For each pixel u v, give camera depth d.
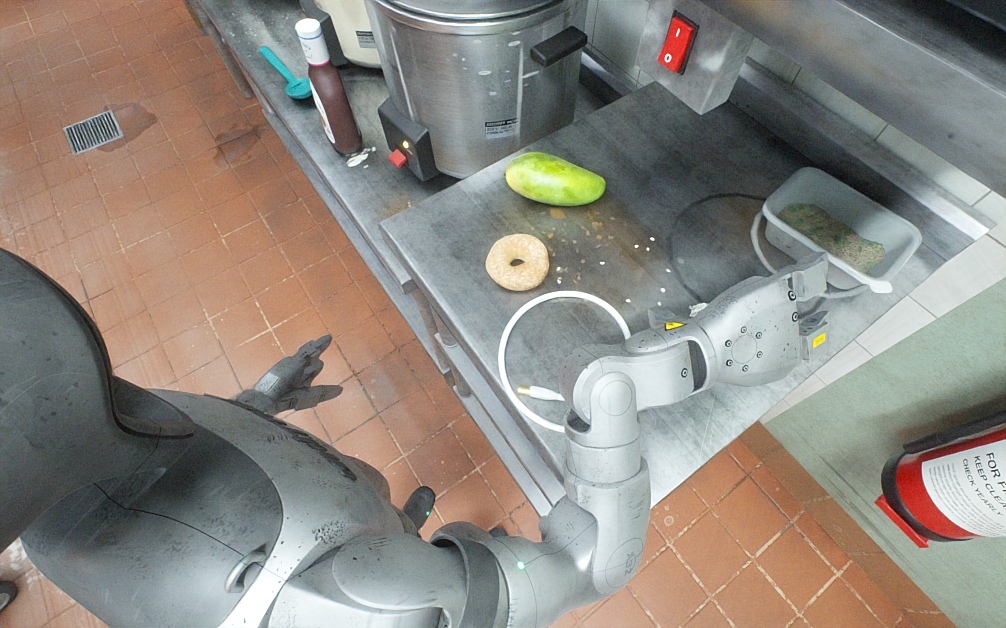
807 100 0.724
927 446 0.754
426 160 0.901
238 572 0.249
